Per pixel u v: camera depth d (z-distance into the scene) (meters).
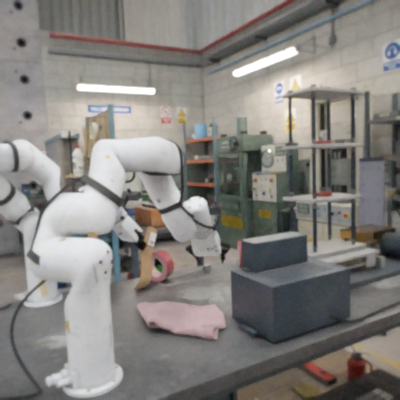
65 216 0.822
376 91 3.797
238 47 5.561
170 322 1.053
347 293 1.071
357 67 3.964
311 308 1.006
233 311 1.103
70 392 0.775
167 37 7.933
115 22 10.450
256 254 1.058
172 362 0.892
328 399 1.440
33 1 5.348
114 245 2.499
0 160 1.129
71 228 0.830
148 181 1.075
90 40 5.635
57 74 5.563
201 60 6.331
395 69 3.602
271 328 0.954
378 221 2.609
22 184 5.215
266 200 4.727
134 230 1.376
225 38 5.796
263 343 0.965
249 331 1.013
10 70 5.264
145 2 8.779
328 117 1.574
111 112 2.419
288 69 4.845
